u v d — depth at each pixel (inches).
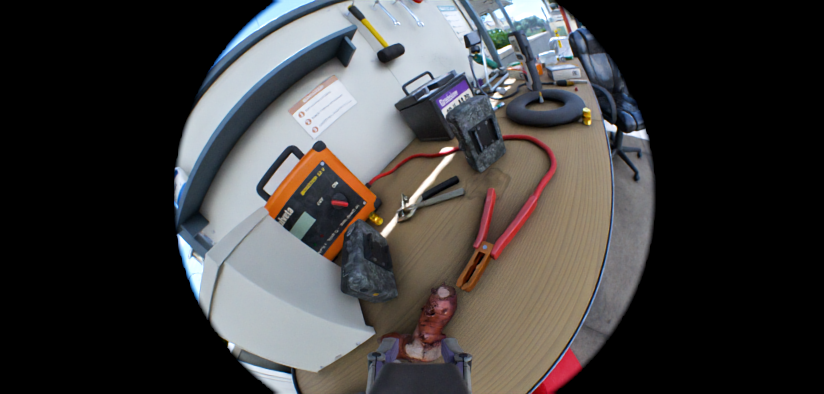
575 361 8.63
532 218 7.12
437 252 9.37
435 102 15.09
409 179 17.22
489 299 5.89
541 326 3.70
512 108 13.20
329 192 12.77
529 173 8.93
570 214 5.73
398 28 17.45
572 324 2.87
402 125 23.53
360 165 21.41
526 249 6.37
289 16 7.41
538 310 4.25
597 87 16.20
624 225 16.56
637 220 13.48
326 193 12.63
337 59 14.91
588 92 8.73
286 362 4.70
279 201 10.32
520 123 12.71
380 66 18.60
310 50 9.31
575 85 10.74
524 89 17.01
